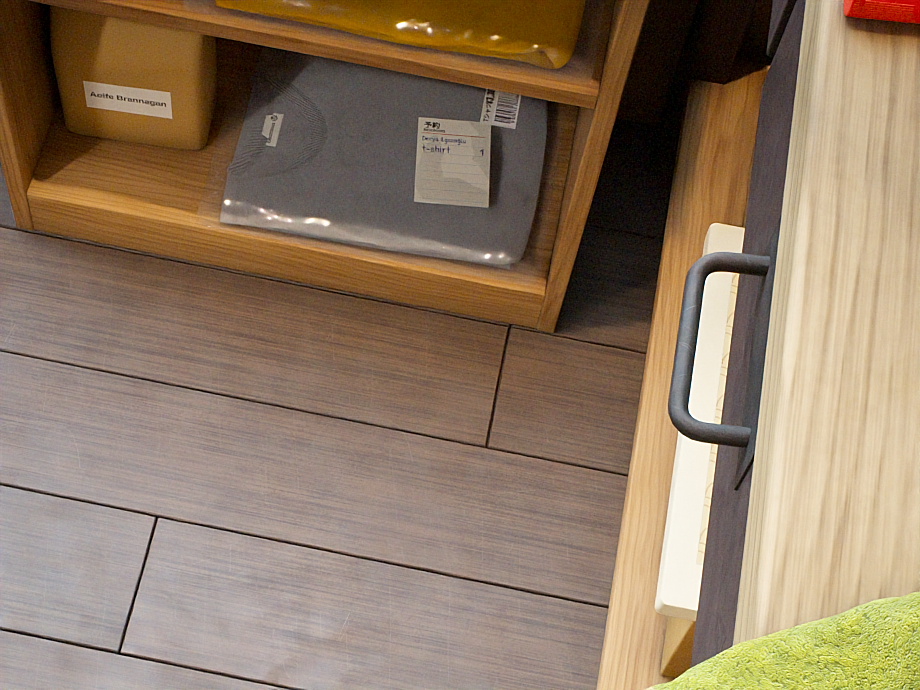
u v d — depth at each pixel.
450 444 1.472
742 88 1.479
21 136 1.444
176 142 1.511
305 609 1.399
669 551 1.123
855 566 0.541
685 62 1.465
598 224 1.579
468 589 1.414
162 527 1.424
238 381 1.488
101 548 1.413
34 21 1.414
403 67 1.246
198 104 1.464
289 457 1.458
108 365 1.488
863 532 0.546
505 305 1.502
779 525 0.545
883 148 0.613
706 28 1.423
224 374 1.490
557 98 1.243
